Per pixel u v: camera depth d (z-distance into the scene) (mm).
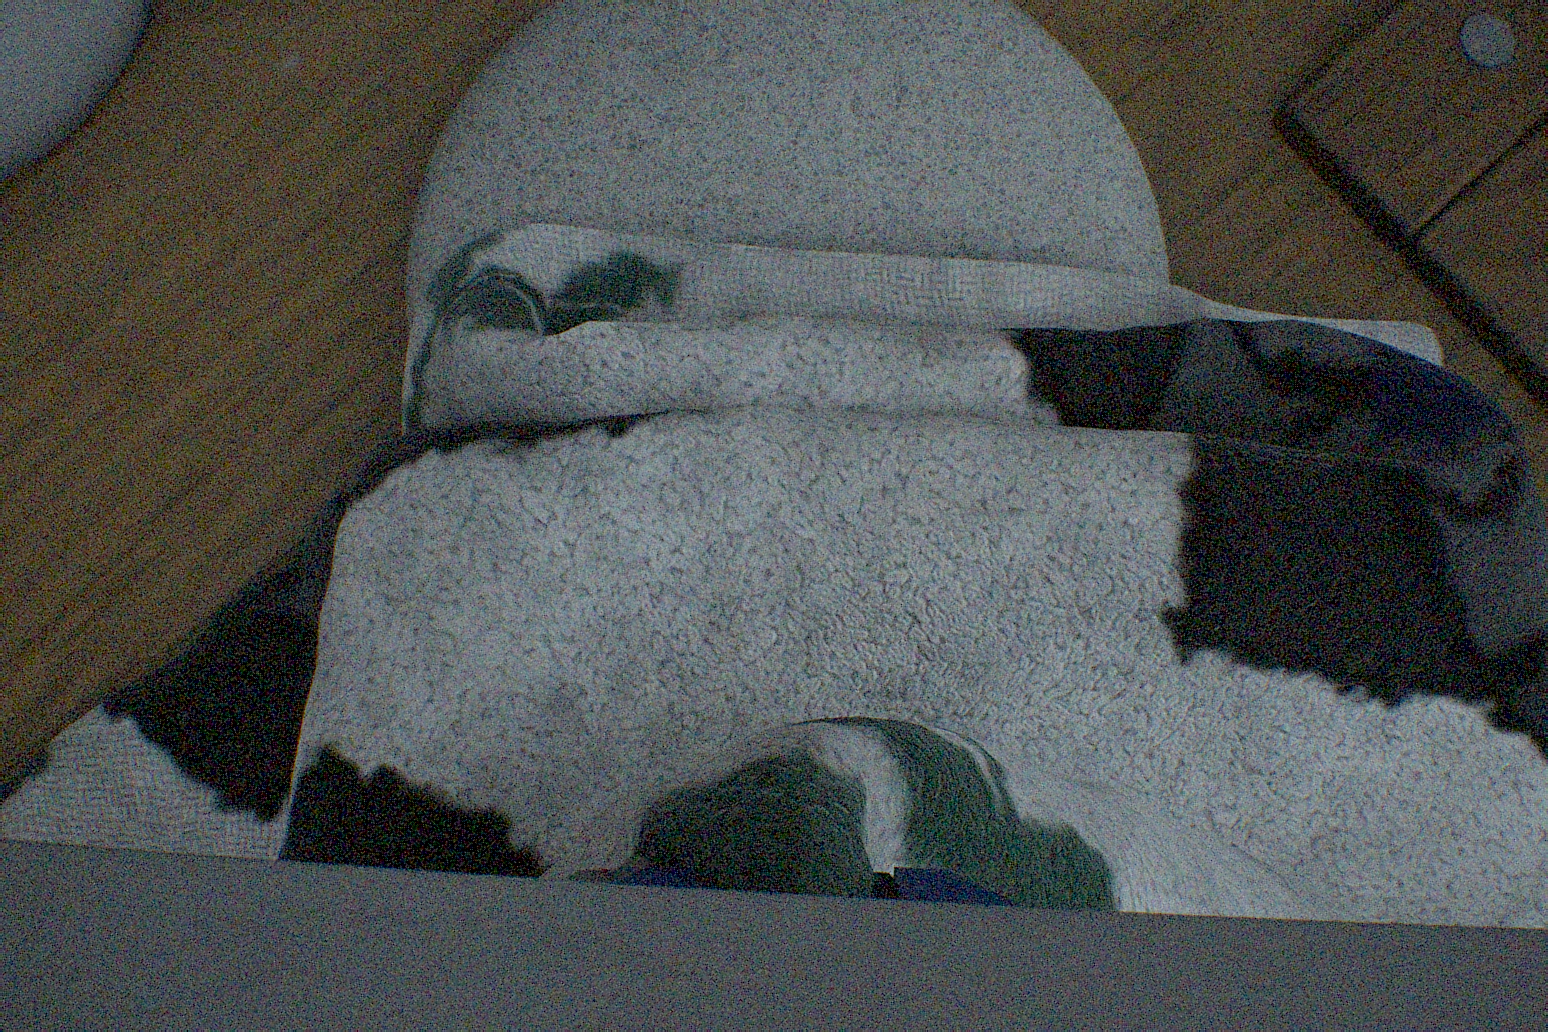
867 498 257
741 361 265
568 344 264
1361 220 314
